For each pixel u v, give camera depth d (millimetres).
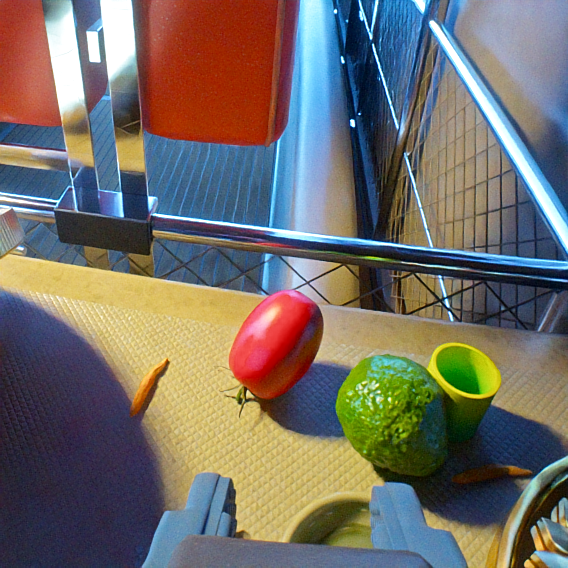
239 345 335
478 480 287
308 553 57
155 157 3106
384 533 109
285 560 56
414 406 275
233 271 1947
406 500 120
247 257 2010
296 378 324
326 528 263
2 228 308
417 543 102
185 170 2978
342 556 57
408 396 277
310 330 323
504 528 250
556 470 272
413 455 272
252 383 323
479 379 318
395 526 110
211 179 2894
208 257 2016
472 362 320
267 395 324
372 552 57
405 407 275
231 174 2931
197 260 2004
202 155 3111
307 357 322
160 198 2757
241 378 327
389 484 129
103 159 3102
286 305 331
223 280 1909
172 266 1979
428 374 294
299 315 326
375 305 1169
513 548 241
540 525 247
